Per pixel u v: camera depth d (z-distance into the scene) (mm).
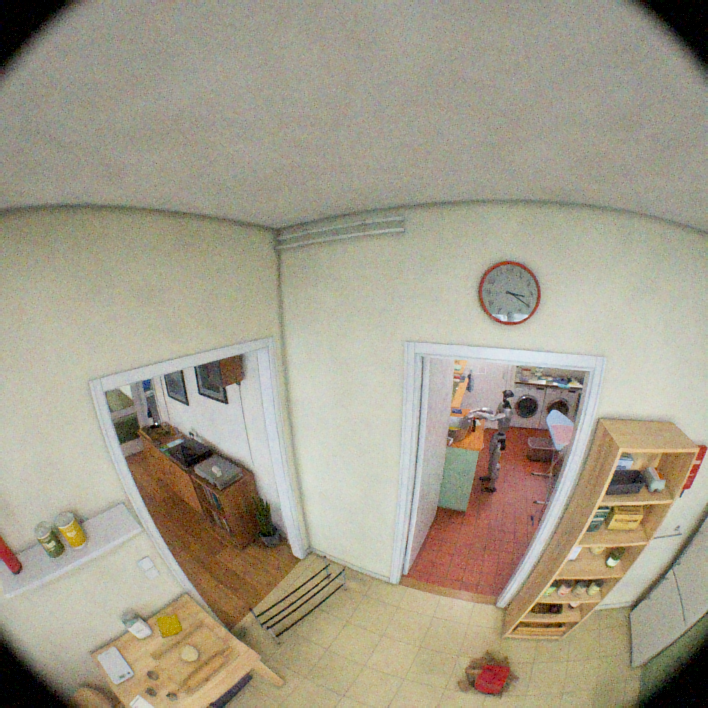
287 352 1794
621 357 885
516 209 1005
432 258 1246
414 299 1332
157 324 1018
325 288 1560
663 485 620
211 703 378
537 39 162
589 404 989
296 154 692
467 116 466
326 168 811
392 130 571
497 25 165
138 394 3673
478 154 651
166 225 976
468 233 1139
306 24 207
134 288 896
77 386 694
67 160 321
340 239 1451
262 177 831
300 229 1560
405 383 1426
